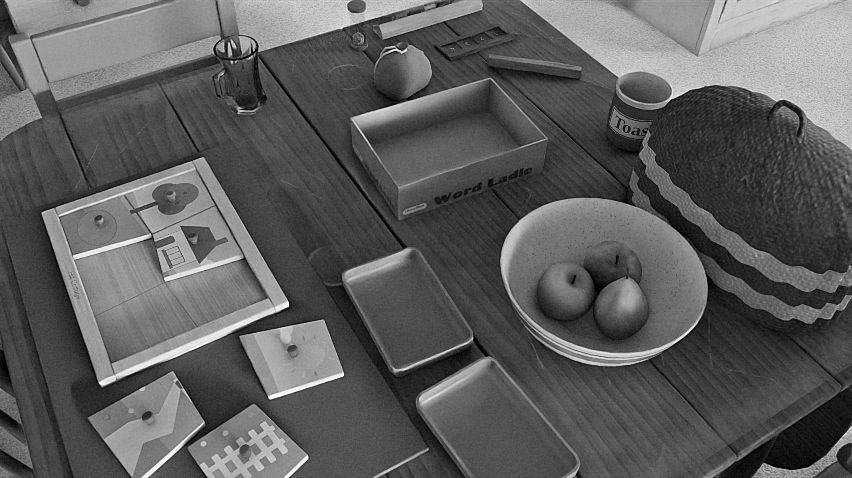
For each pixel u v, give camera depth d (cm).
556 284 85.9
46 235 98.2
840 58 263.7
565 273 87.0
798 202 81.5
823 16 283.0
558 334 87.5
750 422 82.0
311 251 97.9
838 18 282.3
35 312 89.7
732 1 251.0
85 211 99.6
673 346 88.7
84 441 78.5
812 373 86.5
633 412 82.6
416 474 77.3
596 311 85.5
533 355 87.5
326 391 83.1
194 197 101.8
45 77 121.3
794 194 81.8
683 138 90.6
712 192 87.4
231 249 95.5
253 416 80.0
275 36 265.4
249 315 88.3
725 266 89.8
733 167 85.6
